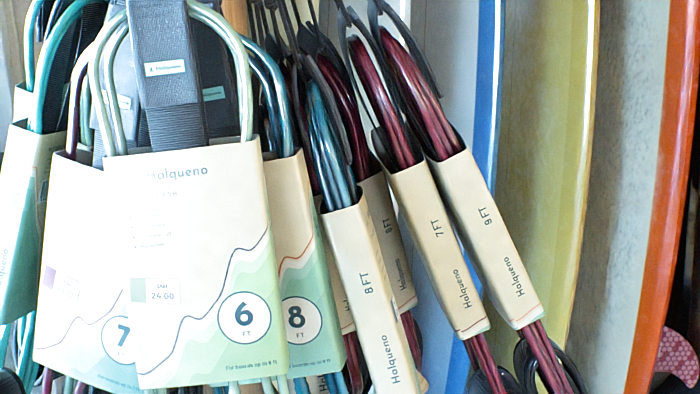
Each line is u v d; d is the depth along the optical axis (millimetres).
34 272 1045
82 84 909
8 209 1000
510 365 2357
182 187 848
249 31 2288
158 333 871
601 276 2294
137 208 853
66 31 1017
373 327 939
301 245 909
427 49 2265
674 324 3477
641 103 2107
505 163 2343
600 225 2282
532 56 2211
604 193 2257
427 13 2256
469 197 998
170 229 854
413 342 1183
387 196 1071
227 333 869
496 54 2063
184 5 827
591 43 2060
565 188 2147
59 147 1009
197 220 852
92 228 908
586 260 2350
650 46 2064
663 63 2039
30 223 1009
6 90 1527
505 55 2321
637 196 2150
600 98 2244
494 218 1009
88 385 1059
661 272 2132
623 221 2199
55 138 998
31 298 1056
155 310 867
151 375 879
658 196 2100
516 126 2289
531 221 2251
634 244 2176
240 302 865
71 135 914
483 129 2103
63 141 1012
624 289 2221
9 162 991
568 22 2094
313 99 932
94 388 1043
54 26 961
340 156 1021
